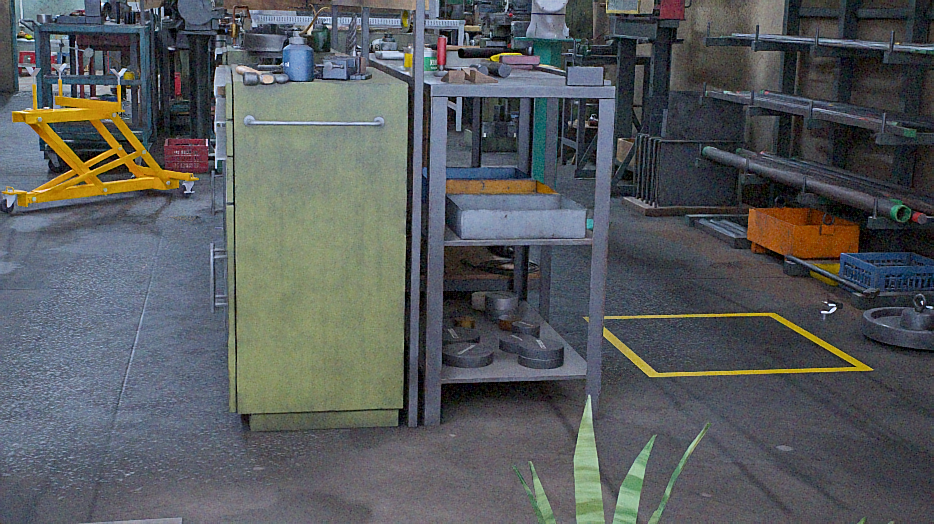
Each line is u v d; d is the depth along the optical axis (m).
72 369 3.502
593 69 3.007
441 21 9.899
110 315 4.100
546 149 3.915
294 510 2.574
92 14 7.779
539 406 3.282
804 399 3.403
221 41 8.043
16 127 9.695
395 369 3.056
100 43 9.381
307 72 2.883
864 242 5.436
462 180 3.550
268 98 2.864
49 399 3.239
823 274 4.746
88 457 2.841
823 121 4.893
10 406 3.177
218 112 3.098
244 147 2.877
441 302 3.047
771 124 6.342
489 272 4.000
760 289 4.734
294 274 2.960
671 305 4.441
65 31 7.154
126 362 3.581
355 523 2.518
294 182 2.915
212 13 7.848
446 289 3.954
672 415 3.238
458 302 3.892
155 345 3.762
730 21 6.840
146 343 3.781
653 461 2.906
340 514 2.560
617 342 3.928
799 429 3.157
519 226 3.065
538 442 3.011
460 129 10.146
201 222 5.834
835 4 5.669
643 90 7.877
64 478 2.715
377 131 2.926
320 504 2.608
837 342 4.001
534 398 3.348
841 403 3.377
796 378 3.596
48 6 16.920
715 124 6.319
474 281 3.966
